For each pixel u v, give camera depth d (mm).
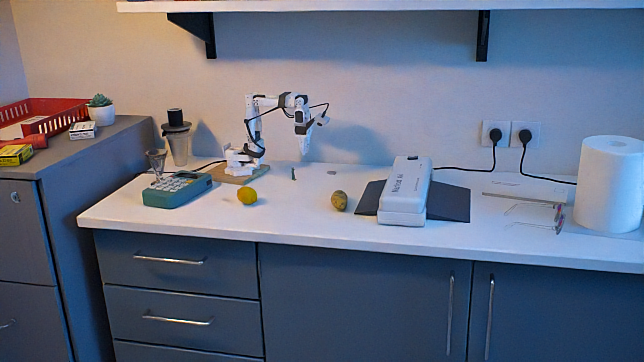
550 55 1691
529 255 1322
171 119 1894
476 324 1457
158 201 1612
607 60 1661
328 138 1937
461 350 1493
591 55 1666
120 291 1690
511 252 1331
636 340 1374
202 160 2012
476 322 1456
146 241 1607
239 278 1578
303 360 1621
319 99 1898
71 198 1649
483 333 1462
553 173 1806
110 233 1626
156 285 1652
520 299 1406
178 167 1949
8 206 1560
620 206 1371
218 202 1651
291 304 1566
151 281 1651
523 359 1461
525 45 1697
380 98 1850
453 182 1750
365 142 1912
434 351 1513
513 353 1462
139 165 1988
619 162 1337
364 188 1723
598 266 1294
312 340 1591
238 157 1820
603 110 1709
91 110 1898
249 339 1642
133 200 1682
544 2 1374
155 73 2001
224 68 1936
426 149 1873
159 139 2087
